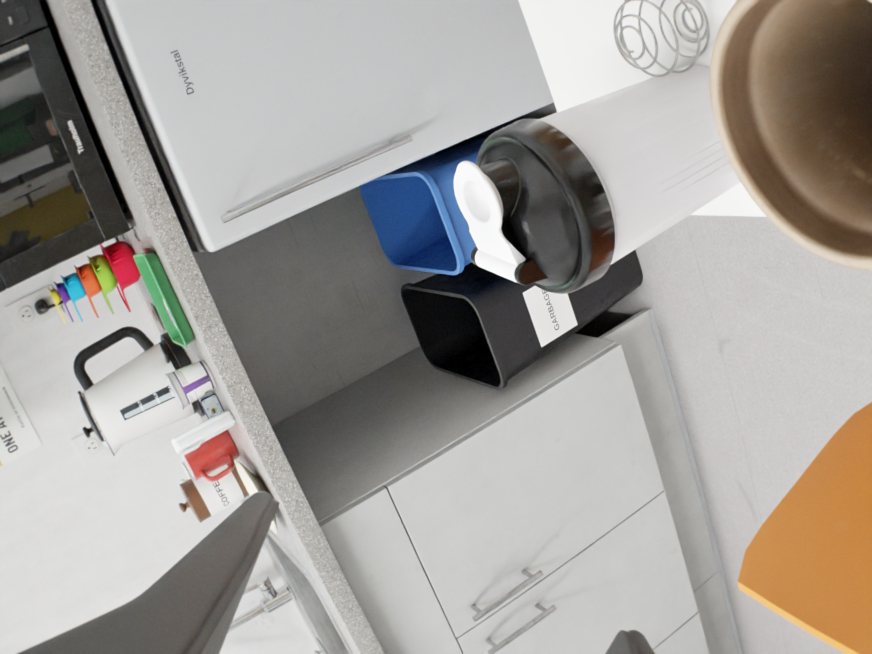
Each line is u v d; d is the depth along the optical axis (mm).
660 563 1848
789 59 320
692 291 1697
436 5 1413
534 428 1641
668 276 1742
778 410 1622
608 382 1719
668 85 423
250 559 77
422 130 1424
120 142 1191
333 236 2030
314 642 2102
